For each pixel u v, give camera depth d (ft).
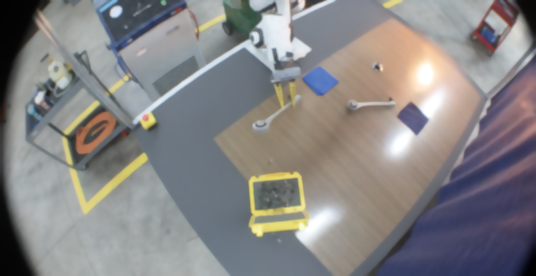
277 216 2.938
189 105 4.026
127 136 6.616
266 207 3.122
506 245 1.061
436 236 2.403
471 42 8.388
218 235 3.231
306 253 3.130
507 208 1.387
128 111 6.957
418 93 4.095
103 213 5.698
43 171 6.146
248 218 3.325
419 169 3.538
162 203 5.867
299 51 2.661
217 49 7.797
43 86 4.190
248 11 6.103
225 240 3.205
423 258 2.150
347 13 4.949
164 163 3.636
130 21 4.059
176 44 5.242
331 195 3.426
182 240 5.516
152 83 5.616
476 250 1.396
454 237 1.963
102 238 5.413
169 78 5.919
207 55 7.705
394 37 4.668
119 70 7.684
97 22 9.257
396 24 4.860
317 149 3.692
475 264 1.267
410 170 3.537
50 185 5.952
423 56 4.481
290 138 3.763
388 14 5.013
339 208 3.352
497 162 2.088
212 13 8.627
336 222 3.278
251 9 6.090
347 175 3.532
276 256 3.121
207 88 4.150
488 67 7.816
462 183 2.785
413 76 4.249
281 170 3.576
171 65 5.640
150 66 5.172
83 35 8.955
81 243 5.292
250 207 3.384
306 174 3.549
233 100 4.043
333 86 4.118
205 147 3.731
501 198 1.566
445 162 3.577
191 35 5.346
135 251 5.343
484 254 1.248
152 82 5.592
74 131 6.115
